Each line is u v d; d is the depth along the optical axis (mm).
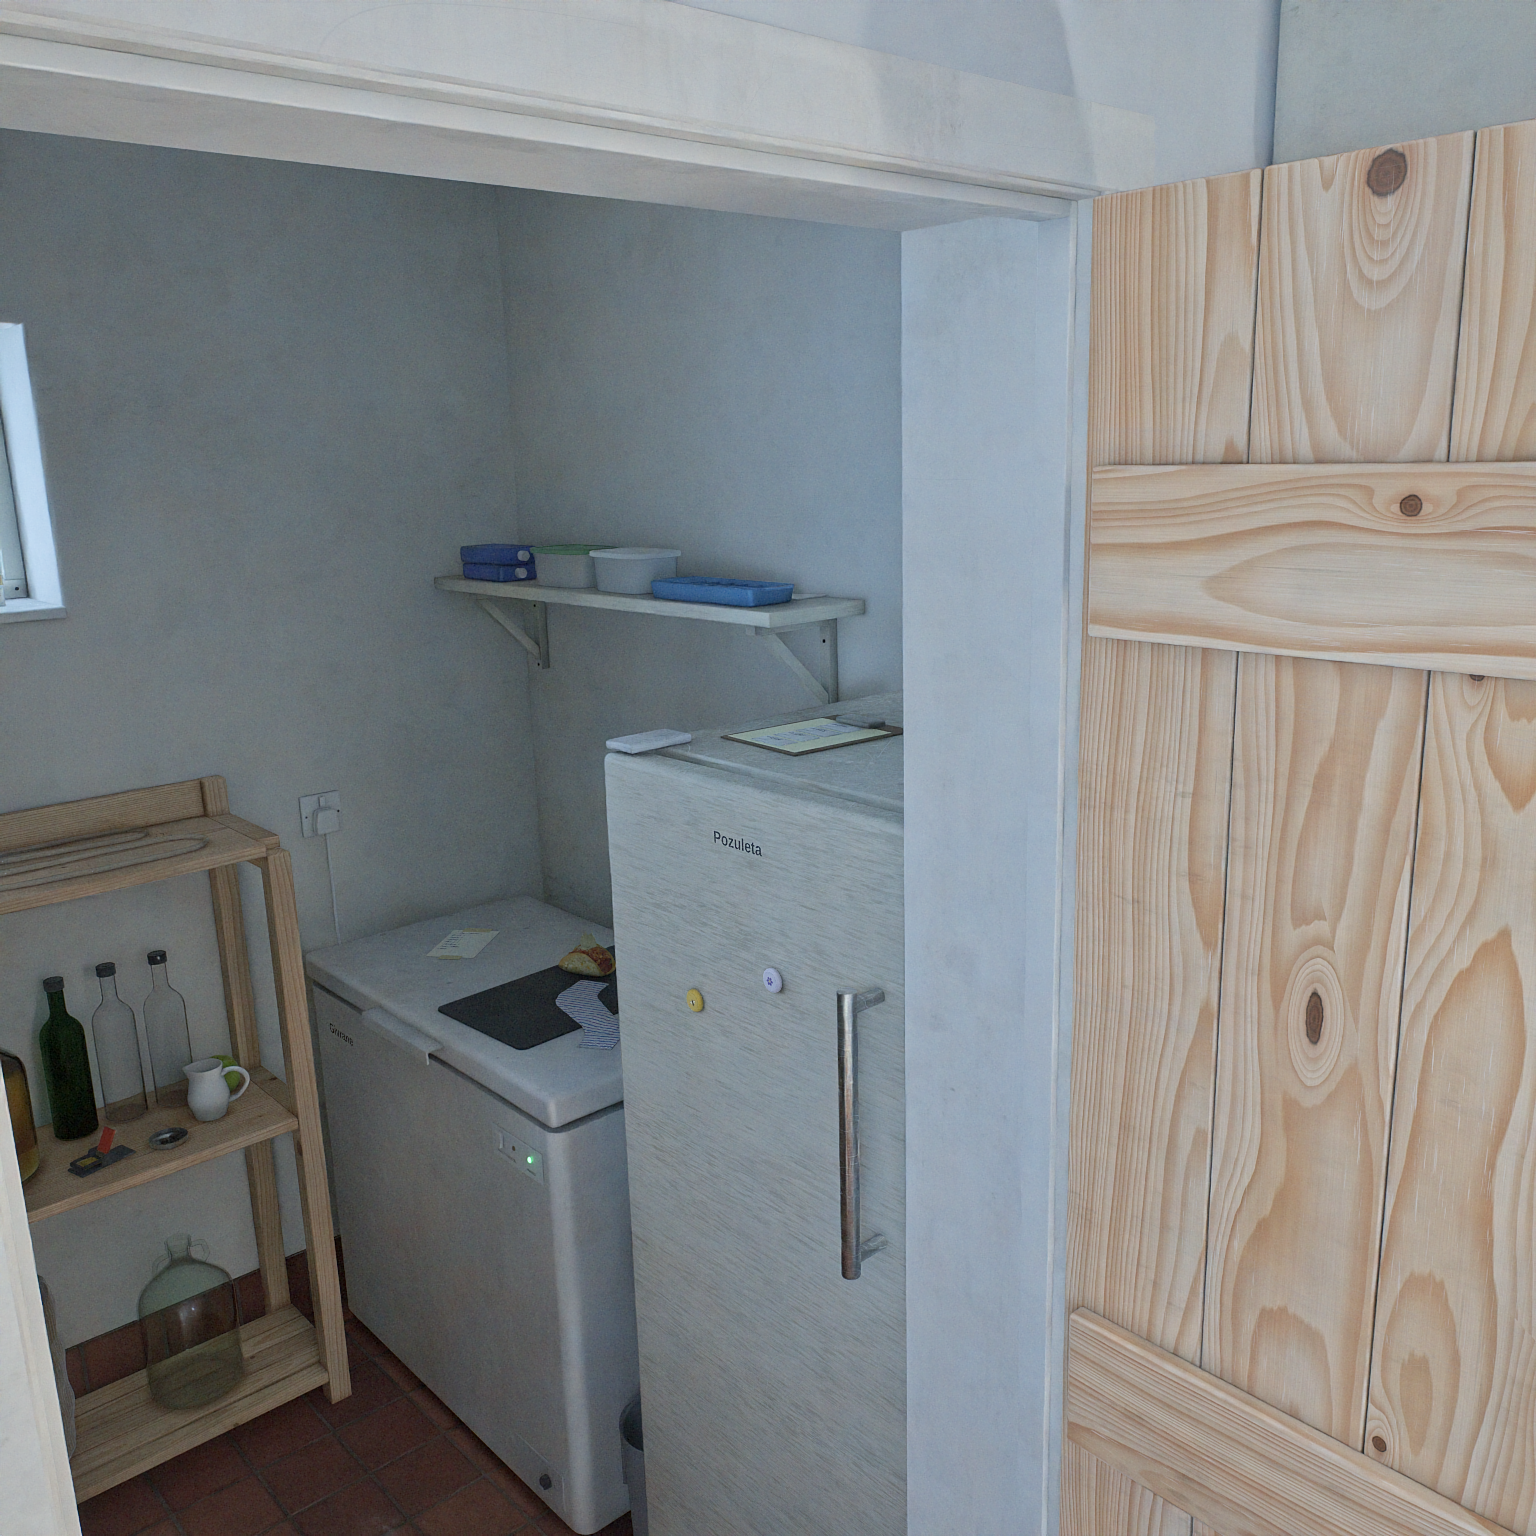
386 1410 2676
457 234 2833
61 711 2466
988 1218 1324
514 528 3028
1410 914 934
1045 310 1085
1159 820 1069
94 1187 2326
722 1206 1786
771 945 1614
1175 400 996
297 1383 2647
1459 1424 972
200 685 2624
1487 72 1052
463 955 2702
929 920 1313
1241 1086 1056
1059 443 1097
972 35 928
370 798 2898
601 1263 2218
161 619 2558
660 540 2664
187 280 2496
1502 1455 952
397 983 2572
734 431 2448
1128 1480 1214
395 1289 2708
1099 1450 1206
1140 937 1102
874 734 1836
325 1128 2948
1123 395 1027
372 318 2740
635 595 2441
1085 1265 1207
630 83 748
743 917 1645
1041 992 1212
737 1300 1799
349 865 2890
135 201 2418
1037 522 1126
